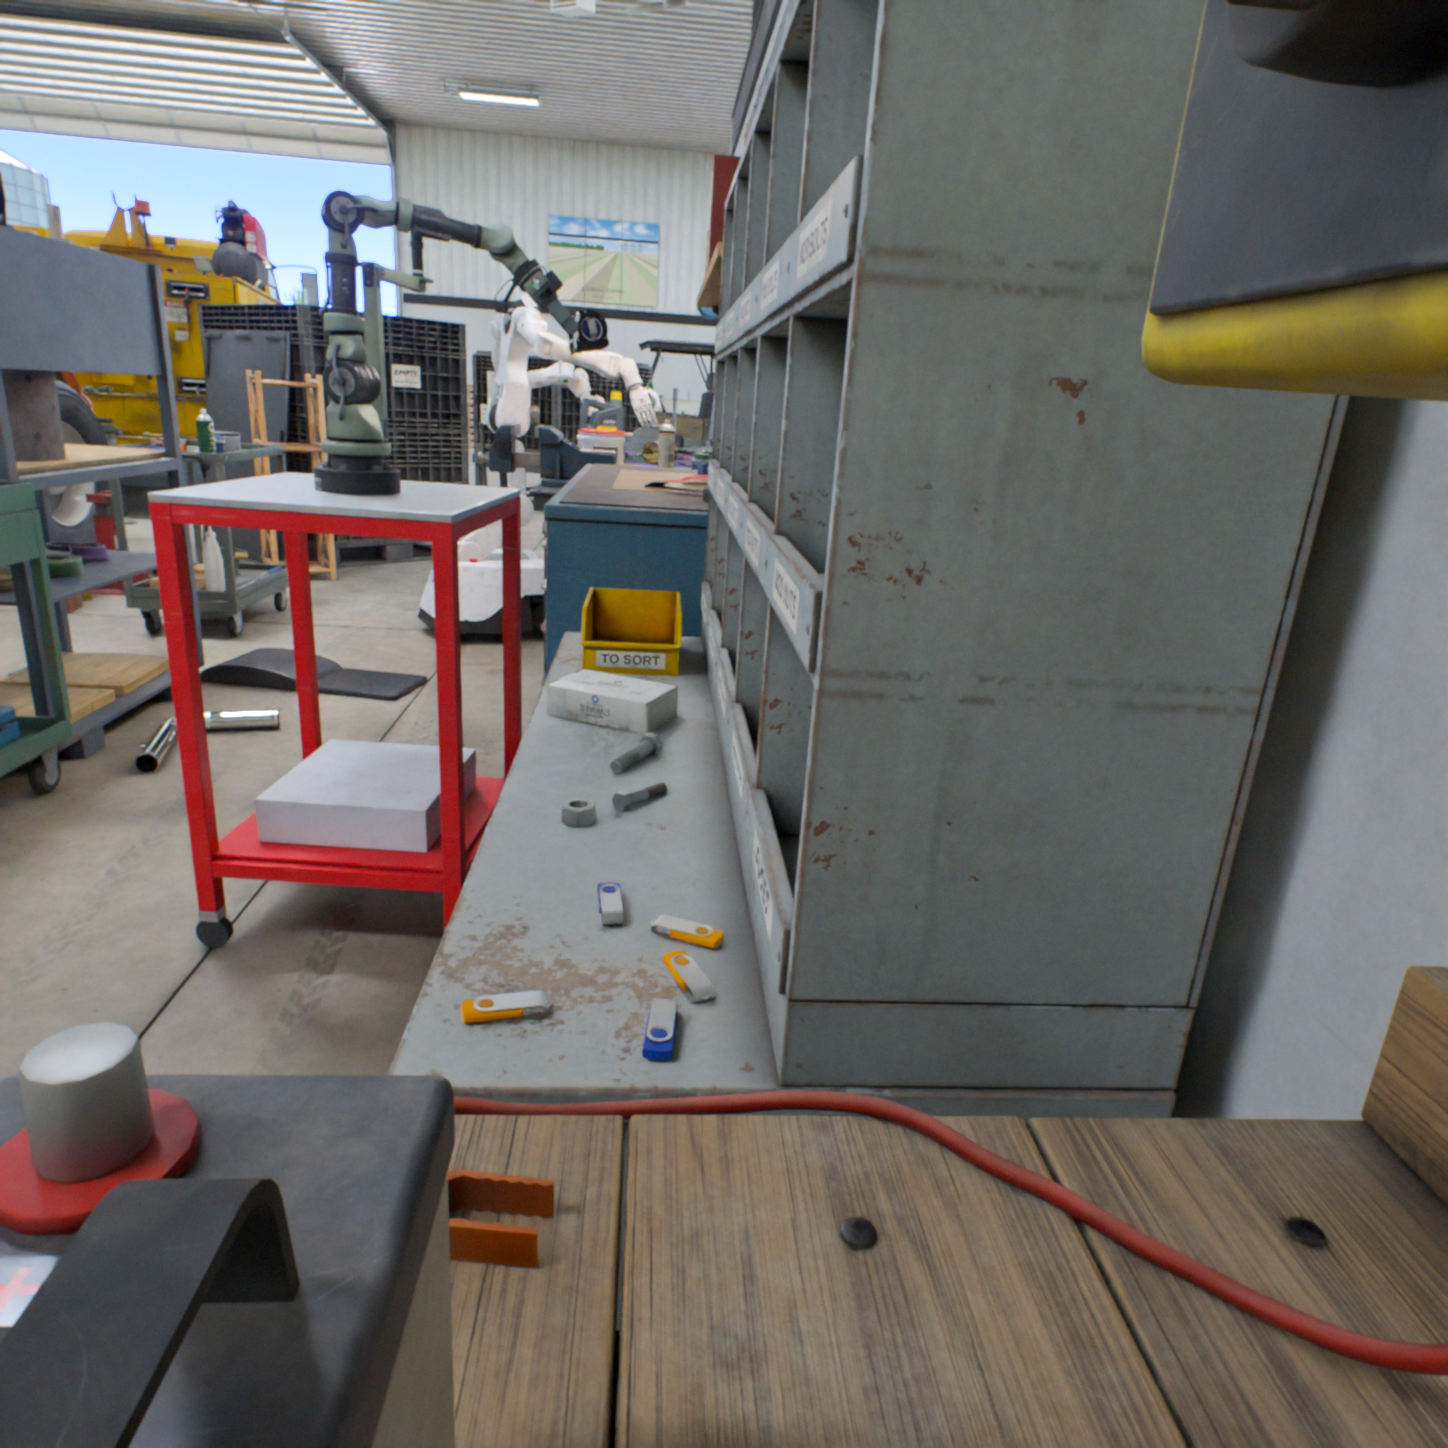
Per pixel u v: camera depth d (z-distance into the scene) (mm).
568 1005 655
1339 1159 420
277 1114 189
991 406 472
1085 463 484
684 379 19704
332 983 2017
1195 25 427
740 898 811
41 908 2221
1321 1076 556
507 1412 294
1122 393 474
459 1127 404
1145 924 571
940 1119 426
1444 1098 400
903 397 468
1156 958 580
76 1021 1853
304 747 2512
